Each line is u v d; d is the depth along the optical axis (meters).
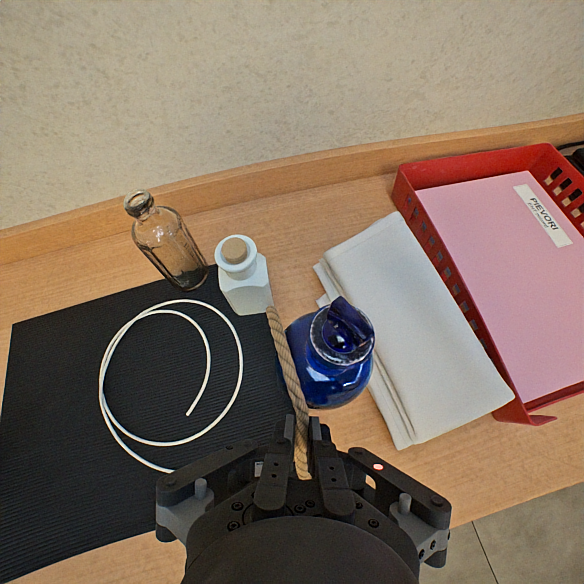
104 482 0.296
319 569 0.057
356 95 0.354
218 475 0.129
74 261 0.430
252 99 0.329
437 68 0.338
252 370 0.348
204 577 0.062
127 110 0.300
